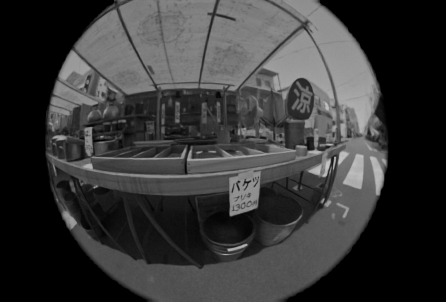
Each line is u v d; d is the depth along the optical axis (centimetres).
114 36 42.8
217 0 41.1
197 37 106.2
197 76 222.5
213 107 277.2
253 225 42.4
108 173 14.9
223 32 98.0
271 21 61.8
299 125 38.8
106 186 14.6
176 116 76.0
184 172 22.3
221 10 58.6
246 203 22.1
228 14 64.5
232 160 24.3
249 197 22.2
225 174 20.6
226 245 30.9
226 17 70.0
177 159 21.7
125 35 55.6
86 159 22.2
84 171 12.2
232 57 154.6
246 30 88.3
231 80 240.9
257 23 71.7
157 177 17.8
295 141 40.7
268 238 41.7
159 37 87.4
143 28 59.8
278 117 109.2
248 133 610.1
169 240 27.0
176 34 91.6
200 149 48.8
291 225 36.9
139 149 38.7
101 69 88.8
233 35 101.9
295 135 40.4
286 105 36.7
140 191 17.0
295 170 25.5
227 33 99.5
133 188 16.6
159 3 29.1
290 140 42.5
